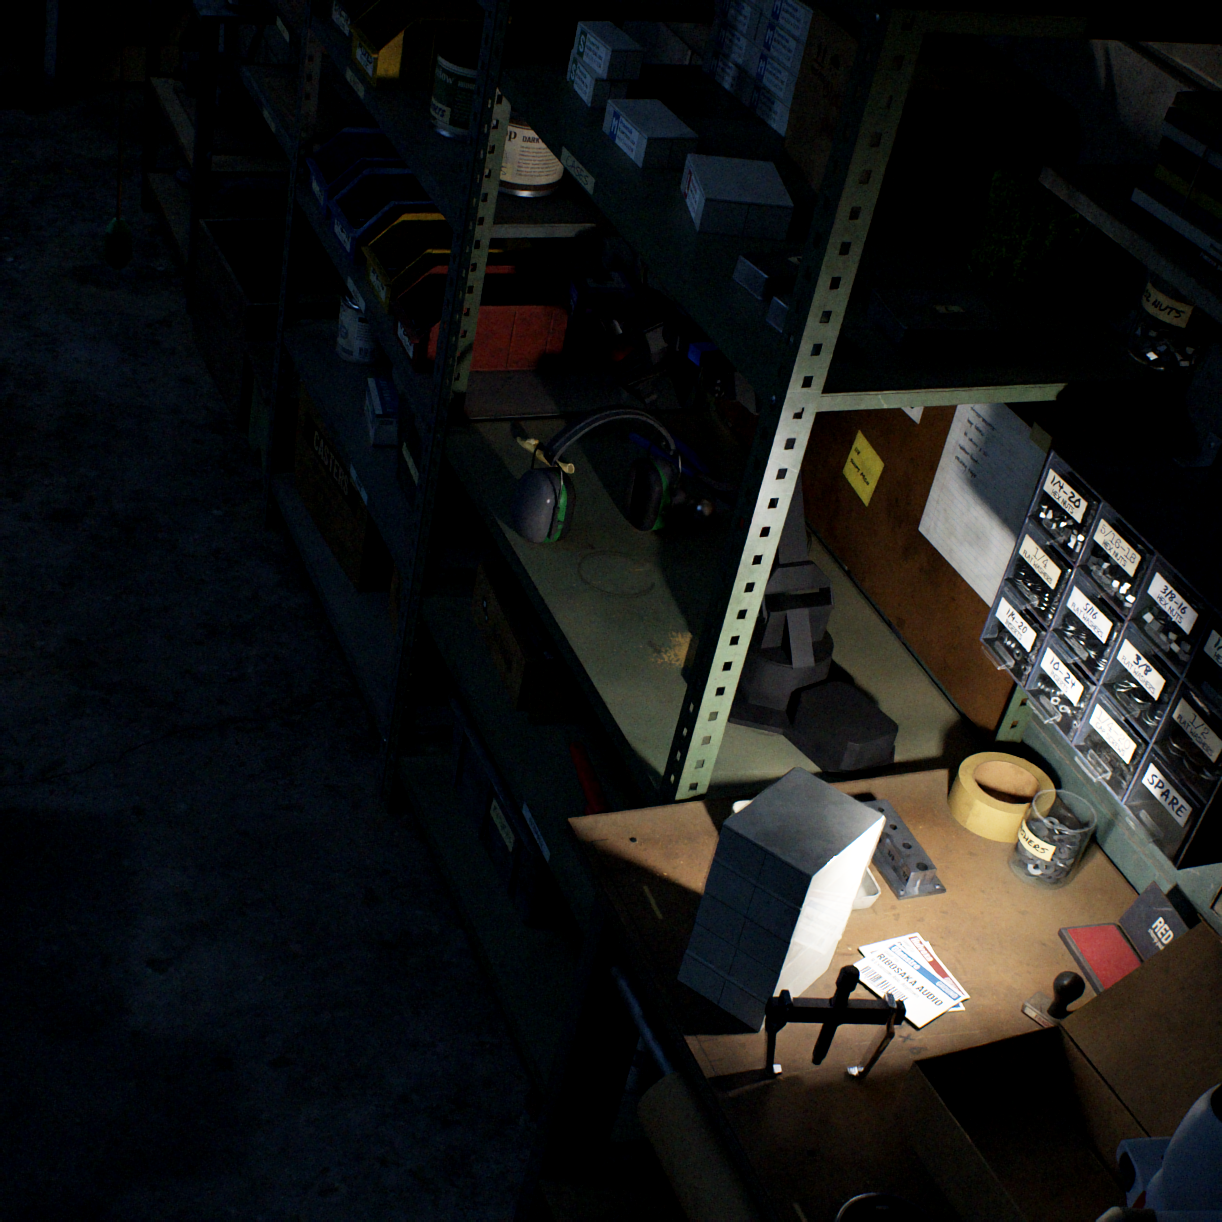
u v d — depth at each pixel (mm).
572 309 3198
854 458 2653
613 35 2427
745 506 1974
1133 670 1888
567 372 3075
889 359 1977
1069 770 2299
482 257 2718
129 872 3114
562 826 2646
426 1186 2704
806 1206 1748
